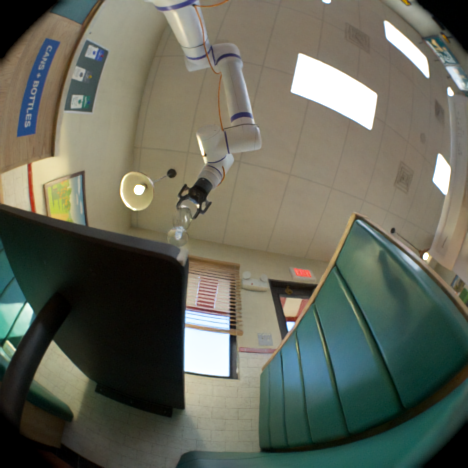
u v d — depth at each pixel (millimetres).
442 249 365
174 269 234
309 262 2524
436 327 152
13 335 322
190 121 1776
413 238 2537
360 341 342
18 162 240
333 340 455
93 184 1296
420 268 270
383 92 1459
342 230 2428
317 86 1555
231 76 624
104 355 387
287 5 928
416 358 166
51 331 204
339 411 282
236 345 1244
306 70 1464
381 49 1064
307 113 1737
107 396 584
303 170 2055
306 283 2049
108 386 614
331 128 1804
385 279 330
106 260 227
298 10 963
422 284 219
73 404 414
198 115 1749
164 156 1943
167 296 256
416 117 1525
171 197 2175
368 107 1605
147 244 235
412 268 263
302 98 1653
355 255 478
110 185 1593
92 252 221
